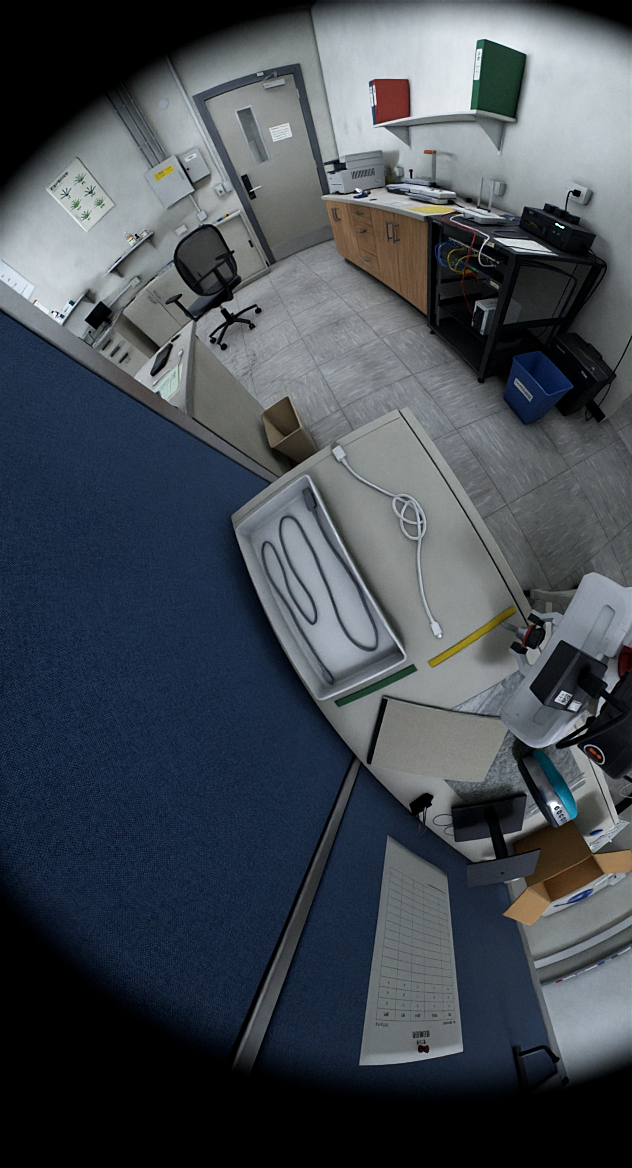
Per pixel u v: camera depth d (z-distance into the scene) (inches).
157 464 7.89
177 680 5.30
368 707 12.52
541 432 43.63
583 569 40.80
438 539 13.54
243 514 13.71
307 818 5.87
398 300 48.59
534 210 12.72
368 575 13.34
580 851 7.14
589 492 42.38
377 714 12.47
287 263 55.05
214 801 3.45
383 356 45.68
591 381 31.29
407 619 13.10
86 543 3.32
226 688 7.41
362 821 8.02
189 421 11.45
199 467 11.86
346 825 7.05
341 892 3.45
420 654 12.89
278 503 13.04
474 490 42.21
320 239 55.04
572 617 8.72
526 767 10.20
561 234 13.85
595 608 8.07
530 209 12.89
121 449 5.40
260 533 13.49
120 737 2.16
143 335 39.09
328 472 13.95
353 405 44.14
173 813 2.03
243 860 2.44
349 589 13.18
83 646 2.33
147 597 5.56
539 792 8.33
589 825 10.68
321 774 8.75
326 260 53.79
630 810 28.72
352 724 12.36
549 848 8.72
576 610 8.72
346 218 29.60
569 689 4.81
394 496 13.62
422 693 12.64
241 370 46.34
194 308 30.39
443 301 36.48
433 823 11.30
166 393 13.46
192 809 2.62
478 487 42.27
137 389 6.28
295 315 48.67
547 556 41.05
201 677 6.48
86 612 2.79
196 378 16.44
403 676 12.70
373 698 12.59
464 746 11.91
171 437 9.36
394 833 8.78
